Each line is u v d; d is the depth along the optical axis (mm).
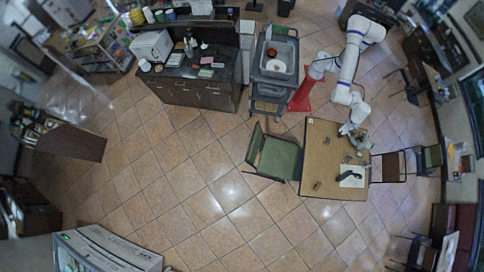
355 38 790
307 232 1752
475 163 1093
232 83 1439
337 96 945
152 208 1803
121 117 2144
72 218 1646
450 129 1769
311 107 2206
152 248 1651
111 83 2335
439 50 1717
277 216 1813
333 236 1726
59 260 810
